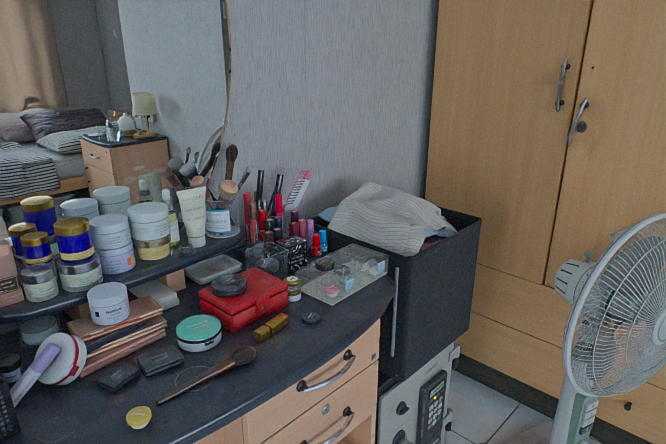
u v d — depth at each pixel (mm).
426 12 1592
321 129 1378
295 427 943
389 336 1184
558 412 1347
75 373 744
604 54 1286
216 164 1155
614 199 1360
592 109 1339
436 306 1228
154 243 943
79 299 851
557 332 1576
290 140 1304
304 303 988
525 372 1695
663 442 1440
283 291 960
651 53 1217
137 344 841
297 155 1336
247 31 1127
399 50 1540
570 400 1305
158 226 936
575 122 1343
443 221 1296
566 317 1543
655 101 1237
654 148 1265
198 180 1019
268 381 772
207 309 926
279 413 897
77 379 775
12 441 659
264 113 1220
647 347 1080
